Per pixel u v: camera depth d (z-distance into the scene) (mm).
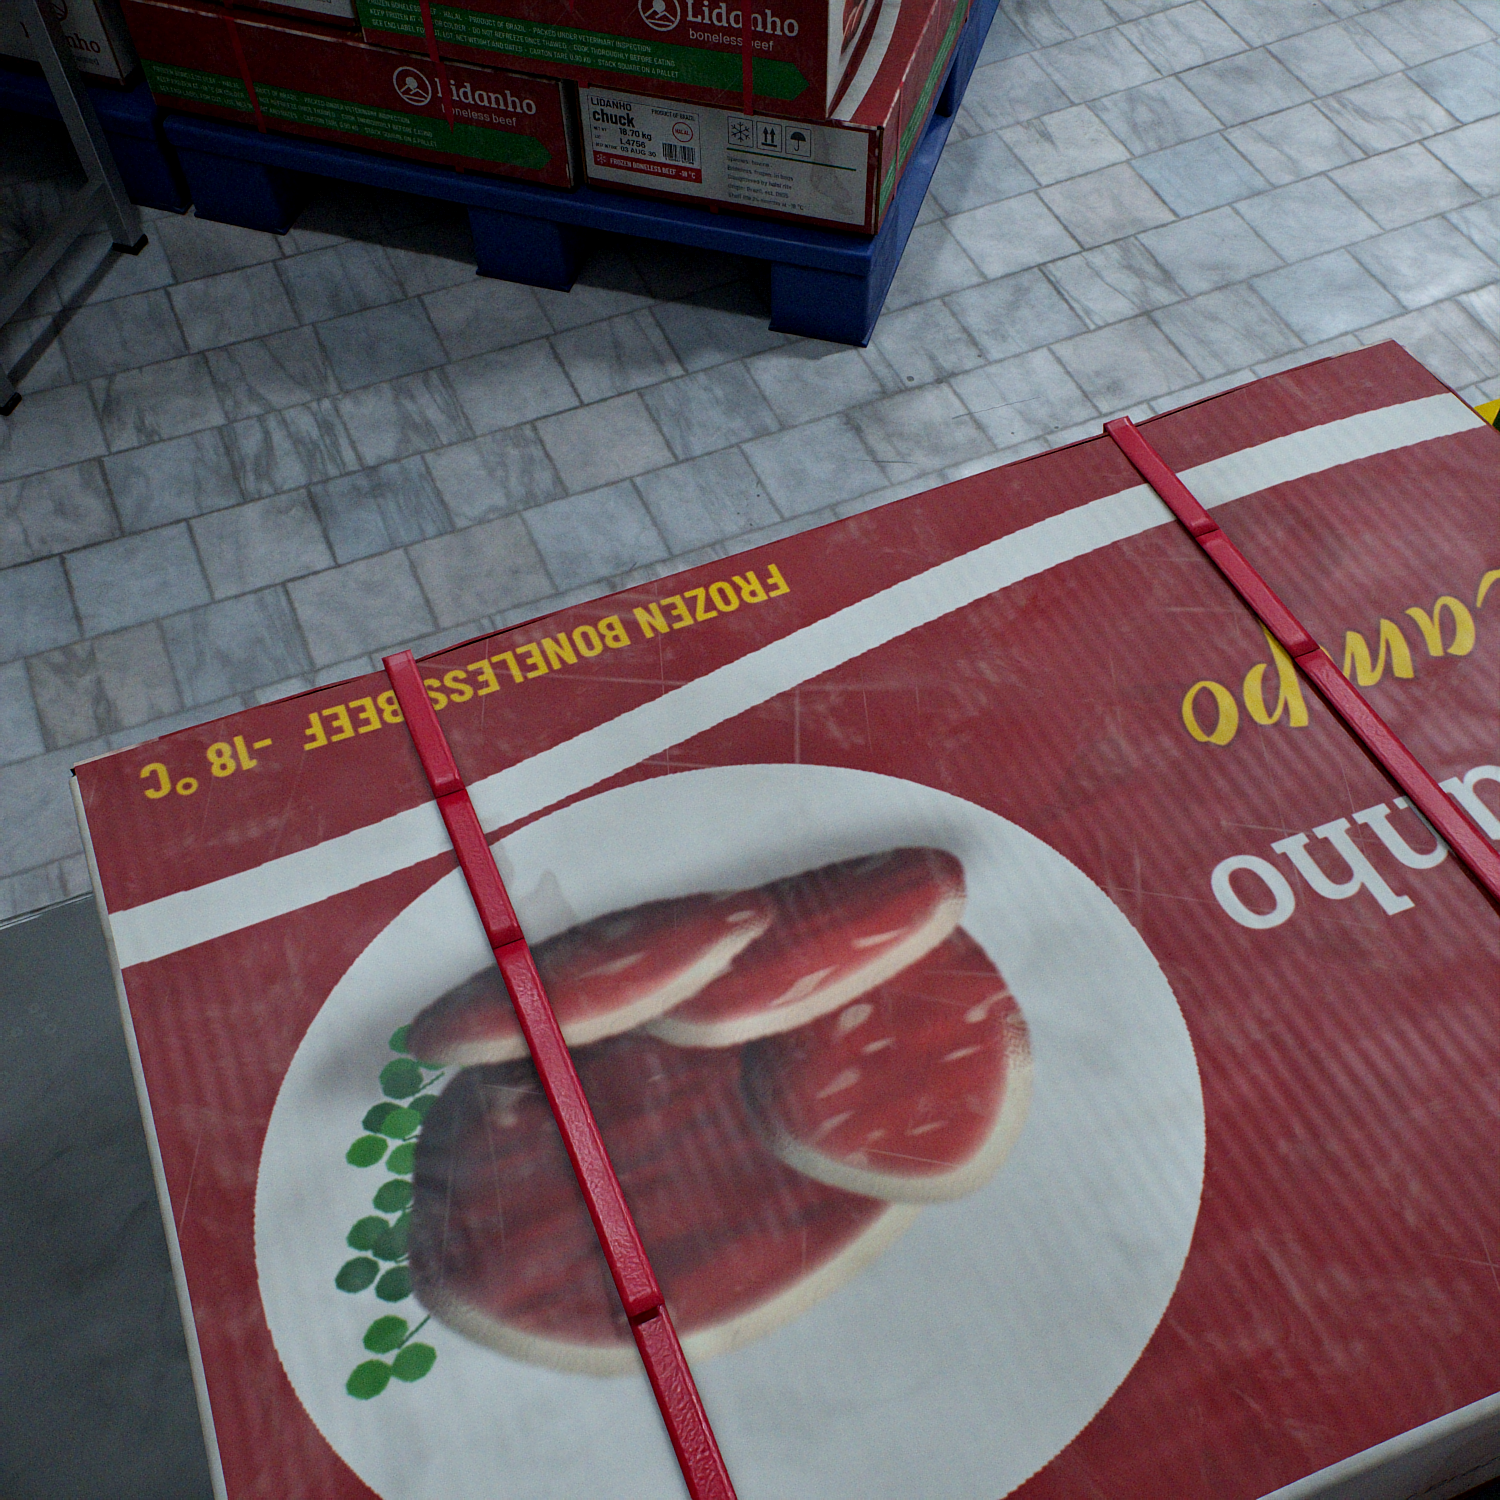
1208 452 747
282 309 2404
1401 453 741
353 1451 510
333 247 2483
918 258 2436
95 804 651
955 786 644
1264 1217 543
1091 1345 521
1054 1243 539
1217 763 647
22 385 2318
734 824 637
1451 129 2554
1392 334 2304
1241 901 611
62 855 1868
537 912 617
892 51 2187
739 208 2247
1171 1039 580
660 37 2072
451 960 606
